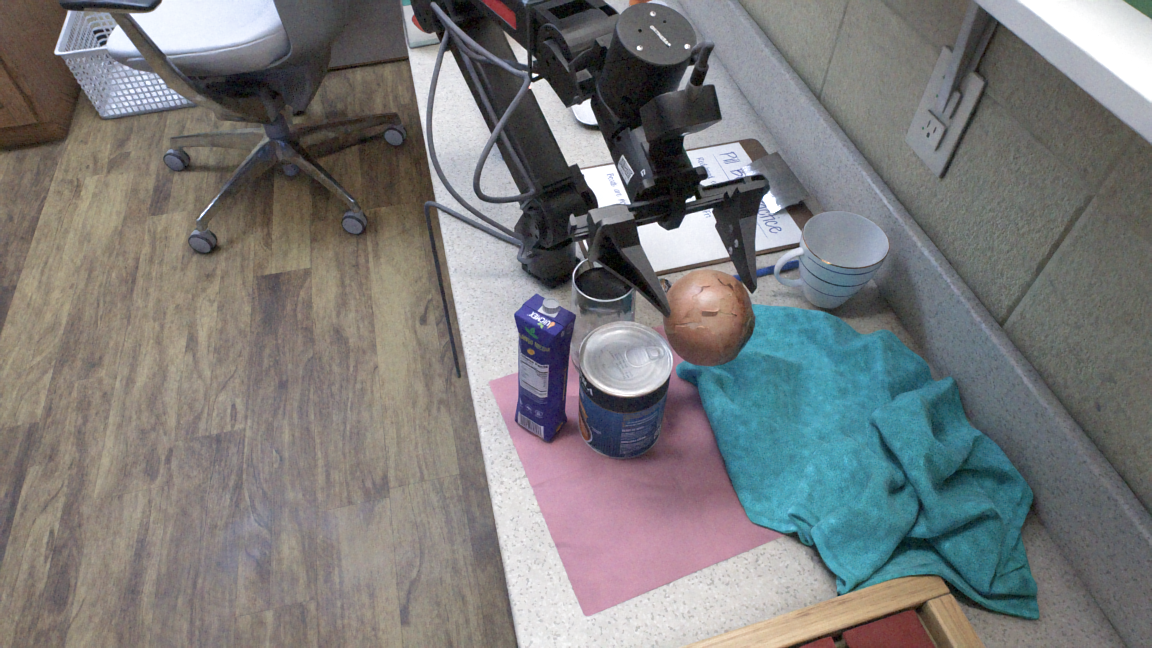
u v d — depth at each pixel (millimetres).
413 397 1706
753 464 713
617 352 691
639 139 580
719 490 719
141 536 1487
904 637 605
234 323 1851
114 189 2190
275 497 1543
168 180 2216
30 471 1582
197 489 1555
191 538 1484
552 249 854
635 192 575
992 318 731
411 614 1387
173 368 1760
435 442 1628
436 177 1031
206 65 1682
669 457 742
